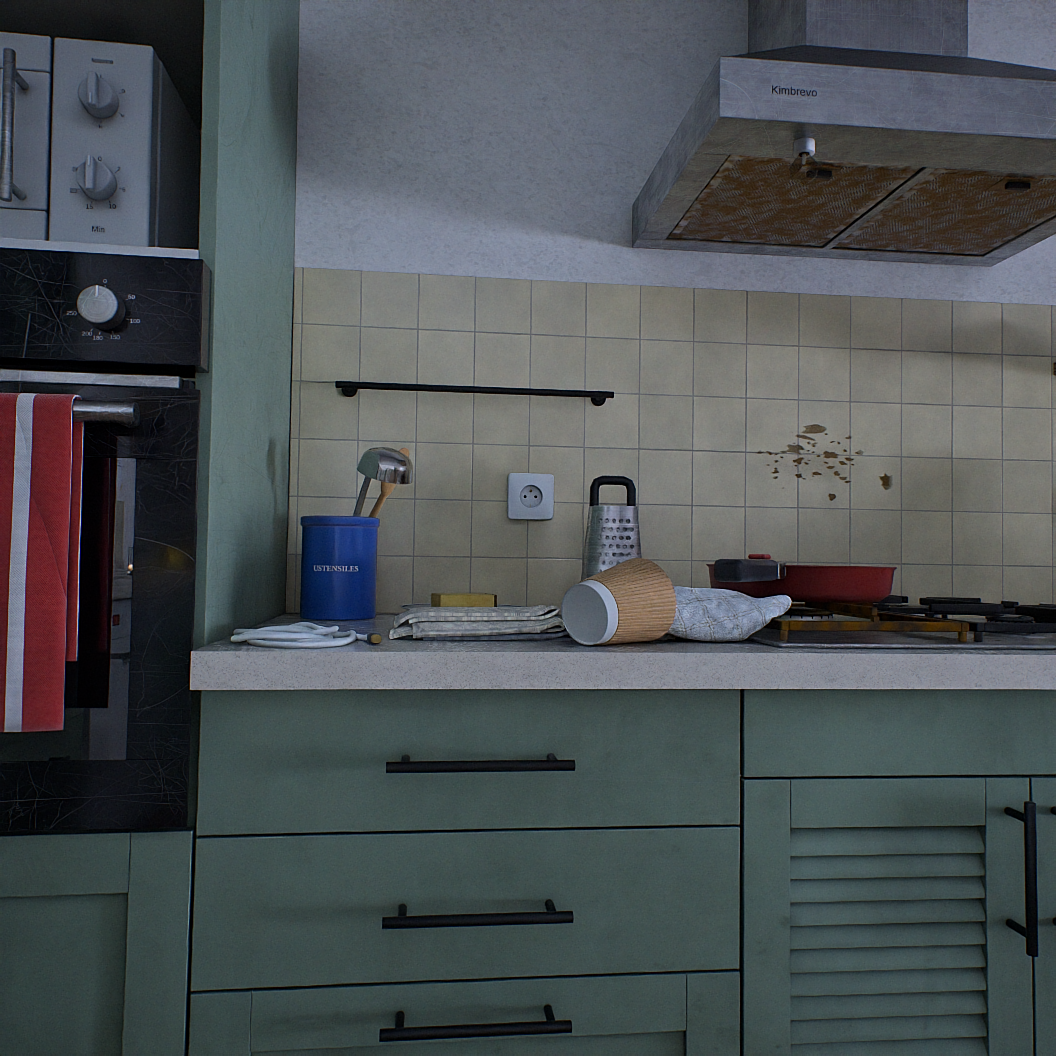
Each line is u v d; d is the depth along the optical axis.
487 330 1.559
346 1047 0.947
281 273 1.402
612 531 1.451
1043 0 1.716
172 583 0.916
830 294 1.646
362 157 1.554
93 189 1.008
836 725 1.014
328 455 1.519
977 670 0.993
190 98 1.381
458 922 0.914
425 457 1.539
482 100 1.583
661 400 1.591
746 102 1.133
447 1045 0.959
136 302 0.922
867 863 1.020
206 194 0.973
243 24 1.097
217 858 0.931
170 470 0.920
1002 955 1.027
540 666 0.937
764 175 1.302
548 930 0.968
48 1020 0.914
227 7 1.012
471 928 0.958
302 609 1.371
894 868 1.020
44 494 0.843
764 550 1.604
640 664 0.949
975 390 1.662
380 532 1.525
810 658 0.972
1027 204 1.398
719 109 1.129
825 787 1.010
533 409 1.564
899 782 1.020
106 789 0.901
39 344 0.909
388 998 0.946
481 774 0.965
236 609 1.113
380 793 0.952
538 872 0.969
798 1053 1.002
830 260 1.648
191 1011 0.922
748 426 1.608
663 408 1.591
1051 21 1.716
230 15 1.027
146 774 0.906
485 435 1.552
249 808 0.936
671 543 1.584
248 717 0.939
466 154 1.576
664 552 1.582
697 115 1.220
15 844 0.909
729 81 1.132
